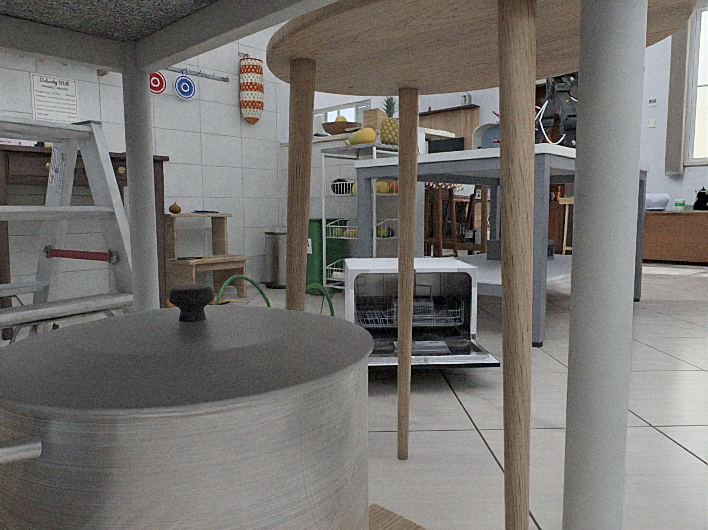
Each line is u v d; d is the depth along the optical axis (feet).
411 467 3.476
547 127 8.605
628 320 1.093
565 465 1.188
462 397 4.762
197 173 10.782
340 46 2.371
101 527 0.803
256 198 11.887
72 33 2.304
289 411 0.878
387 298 6.554
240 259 9.972
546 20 2.059
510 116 1.819
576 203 1.119
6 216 4.095
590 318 1.098
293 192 2.636
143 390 0.816
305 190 2.644
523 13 1.786
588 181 1.080
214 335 1.040
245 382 0.856
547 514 2.933
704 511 2.953
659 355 6.079
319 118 28.647
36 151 6.995
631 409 4.455
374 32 2.187
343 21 2.057
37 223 8.723
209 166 10.972
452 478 3.331
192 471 0.809
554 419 4.254
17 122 4.333
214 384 0.842
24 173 7.017
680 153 16.544
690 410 4.425
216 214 10.241
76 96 9.012
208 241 11.069
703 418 4.255
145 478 0.796
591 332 1.099
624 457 1.129
